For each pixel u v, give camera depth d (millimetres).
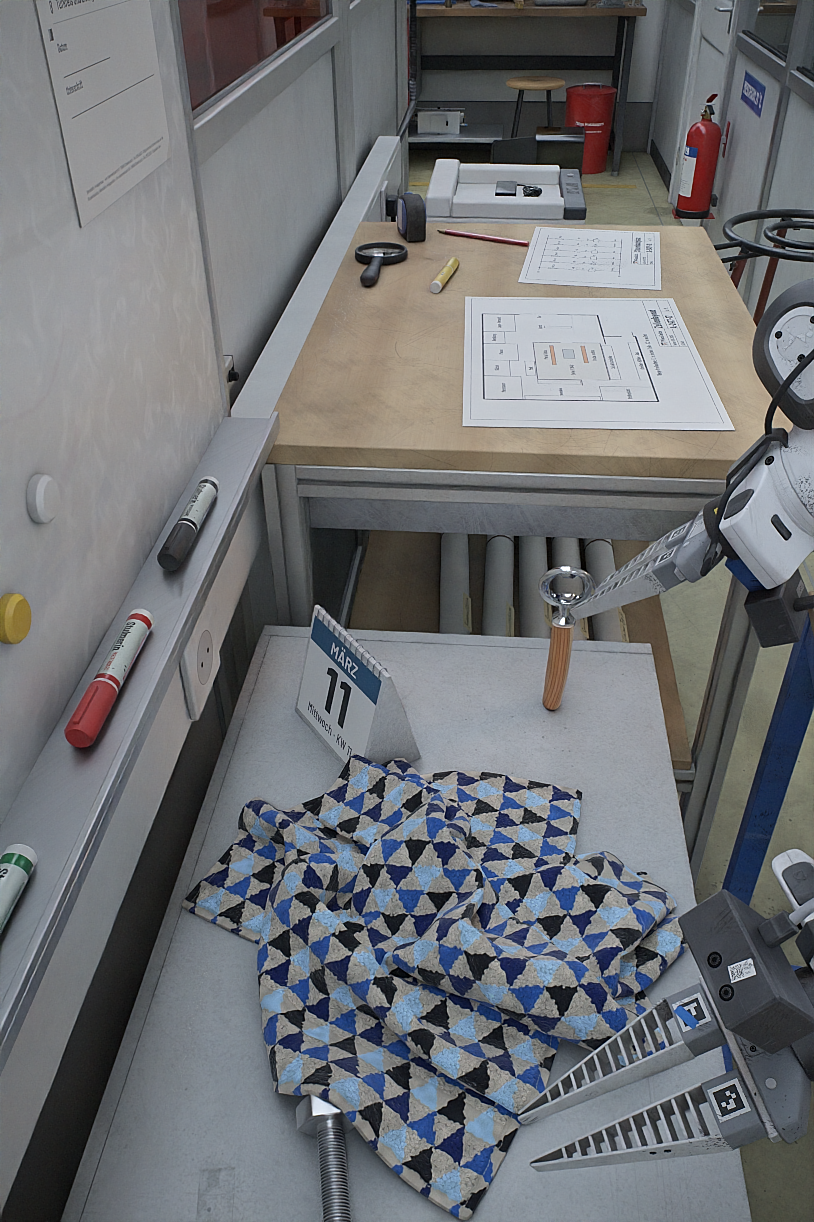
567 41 6260
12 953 505
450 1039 698
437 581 1608
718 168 4461
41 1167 797
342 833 856
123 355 728
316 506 1138
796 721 1184
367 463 1051
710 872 1817
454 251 1585
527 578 1538
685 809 1334
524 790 903
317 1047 690
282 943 749
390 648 1084
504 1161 649
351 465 1055
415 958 724
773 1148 1422
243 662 1322
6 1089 564
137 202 742
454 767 938
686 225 5075
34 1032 597
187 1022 731
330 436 1060
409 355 1239
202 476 909
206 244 908
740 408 1106
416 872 780
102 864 695
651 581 833
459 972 706
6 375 555
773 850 1857
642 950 759
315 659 956
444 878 772
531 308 1369
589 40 6246
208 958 774
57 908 520
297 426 1081
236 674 1295
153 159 768
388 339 1283
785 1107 517
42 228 590
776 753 1220
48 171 595
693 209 4354
